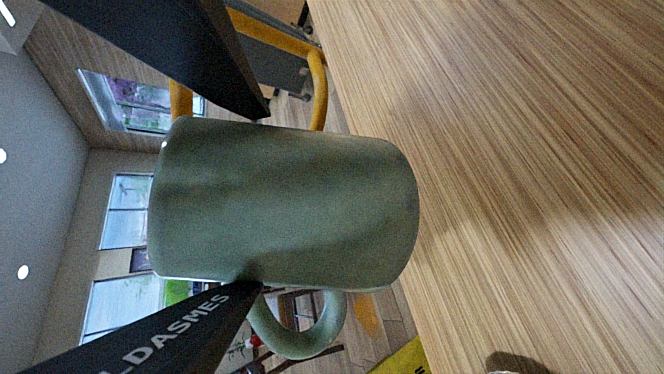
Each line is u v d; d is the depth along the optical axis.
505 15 0.140
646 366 0.093
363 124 0.261
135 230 3.554
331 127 1.686
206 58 0.054
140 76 2.859
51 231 2.800
